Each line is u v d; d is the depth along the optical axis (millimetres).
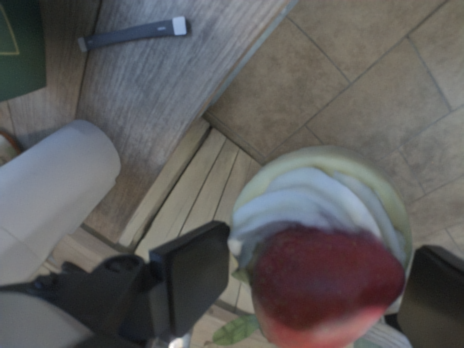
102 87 184
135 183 265
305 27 726
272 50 818
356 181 60
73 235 405
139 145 221
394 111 830
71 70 177
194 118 187
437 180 968
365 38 686
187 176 742
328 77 829
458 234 1164
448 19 590
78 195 186
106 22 142
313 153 71
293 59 821
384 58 709
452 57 641
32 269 142
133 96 184
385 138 923
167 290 54
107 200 311
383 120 873
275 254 58
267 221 66
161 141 211
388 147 947
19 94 168
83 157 193
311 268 51
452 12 580
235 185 881
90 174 199
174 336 56
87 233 428
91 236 430
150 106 187
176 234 594
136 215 550
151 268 54
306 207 60
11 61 146
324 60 789
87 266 515
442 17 589
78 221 214
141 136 213
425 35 622
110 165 227
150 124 200
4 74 147
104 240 462
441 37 616
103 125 215
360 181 60
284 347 52
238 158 1006
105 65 168
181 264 56
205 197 741
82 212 203
